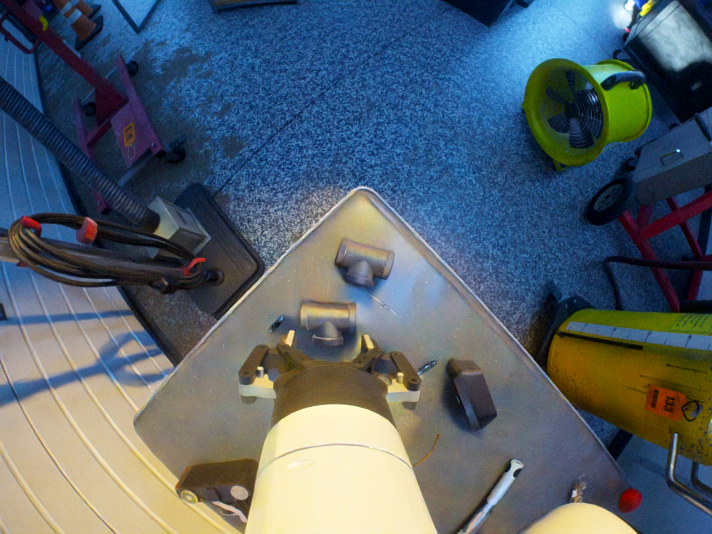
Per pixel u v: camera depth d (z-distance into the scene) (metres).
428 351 0.362
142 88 0.941
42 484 0.150
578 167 0.986
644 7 0.904
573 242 0.943
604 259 0.944
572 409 0.375
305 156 0.929
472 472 0.341
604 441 0.850
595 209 0.889
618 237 0.961
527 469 0.343
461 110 0.982
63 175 0.850
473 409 0.301
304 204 0.909
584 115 0.708
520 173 0.963
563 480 0.341
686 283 0.967
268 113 0.943
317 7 1.024
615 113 0.622
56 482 0.181
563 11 1.144
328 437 0.099
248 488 0.268
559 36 1.096
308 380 0.148
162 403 0.331
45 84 0.932
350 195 0.399
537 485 0.339
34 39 0.959
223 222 0.832
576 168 0.985
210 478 0.277
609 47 1.136
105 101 0.702
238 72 0.962
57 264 0.219
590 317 0.682
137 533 0.238
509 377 0.361
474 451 0.346
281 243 0.891
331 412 0.117
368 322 0.363
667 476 0.218
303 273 0.366
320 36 0.999
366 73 0.982
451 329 0.366
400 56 1.001
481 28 1.054
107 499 0.250
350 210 0.380
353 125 0.951
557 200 0.960
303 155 0.929
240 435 0.333
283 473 0.083
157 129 0.919
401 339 0.362
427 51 1.012
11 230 0.161
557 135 0.904
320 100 0.958
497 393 0.358
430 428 0.348
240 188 0.906
